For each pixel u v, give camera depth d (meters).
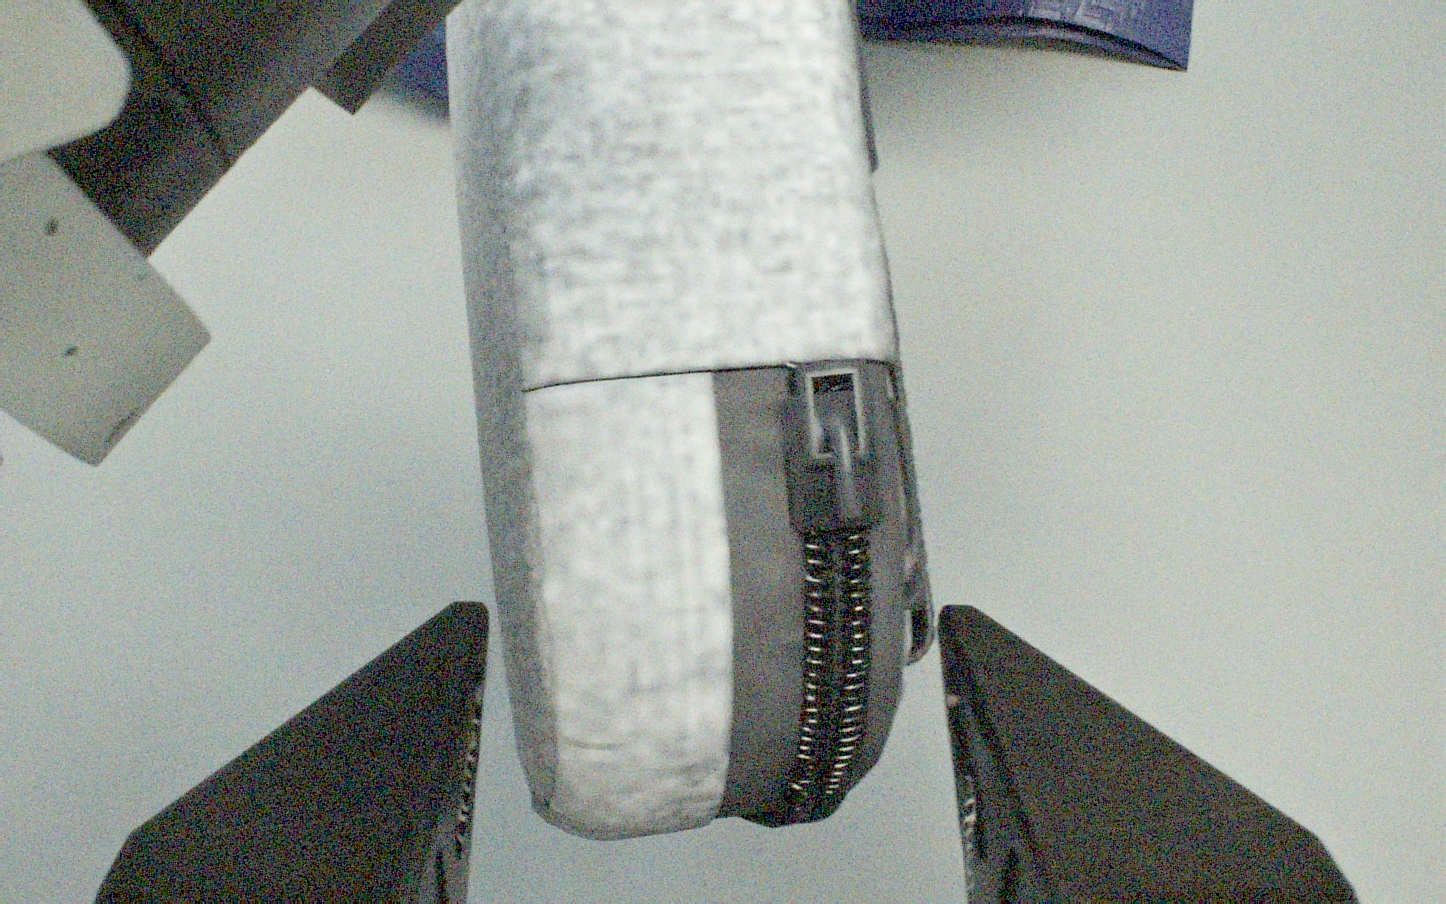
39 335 0.074
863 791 0.326
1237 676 0.324
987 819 0.158
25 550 0.363
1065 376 0.347
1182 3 0.366
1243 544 0.332
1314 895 0.130
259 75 0.086
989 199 0.362
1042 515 0.339
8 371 0.074
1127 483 0.338
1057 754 0.151
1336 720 0.319
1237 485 0.336
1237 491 0.335
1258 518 0.333
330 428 0.363
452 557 0.351
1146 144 0.361
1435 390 0.337
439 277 0.371
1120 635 0.329
